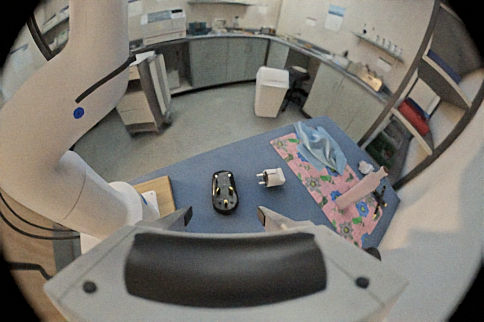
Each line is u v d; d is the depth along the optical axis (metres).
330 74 1.386
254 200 0.303
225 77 2.165
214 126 1.727
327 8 1.233
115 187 0.188
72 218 0.073
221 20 1.597
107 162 1.253
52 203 0.051
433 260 0.064
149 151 1.413
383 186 0.329
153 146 1.458
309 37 1.812
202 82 2.040
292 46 1.616
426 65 0.188
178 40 1.350
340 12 1.126
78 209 0.080
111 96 0.083
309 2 1.377
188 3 1.298
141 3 0.946
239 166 0.349
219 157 0.358
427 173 0.262
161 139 1.527
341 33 1.336
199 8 1.442
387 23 0.703
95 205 0.103
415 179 0.329
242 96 2.208
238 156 0.366
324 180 0.348
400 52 0.750
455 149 0.137
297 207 0.302
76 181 0.080
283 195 0.316
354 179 0.361
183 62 2.089
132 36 1.280
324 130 0.475
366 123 1.241
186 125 1.695
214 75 2.044
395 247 0.187
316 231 0.078
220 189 0.282
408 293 0.064
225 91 2.259
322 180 0.348
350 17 1.065
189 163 0.338
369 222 0.284
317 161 0.382
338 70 1.259
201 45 1.566
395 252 0.174
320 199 0.315
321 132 0.434
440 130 0.295
